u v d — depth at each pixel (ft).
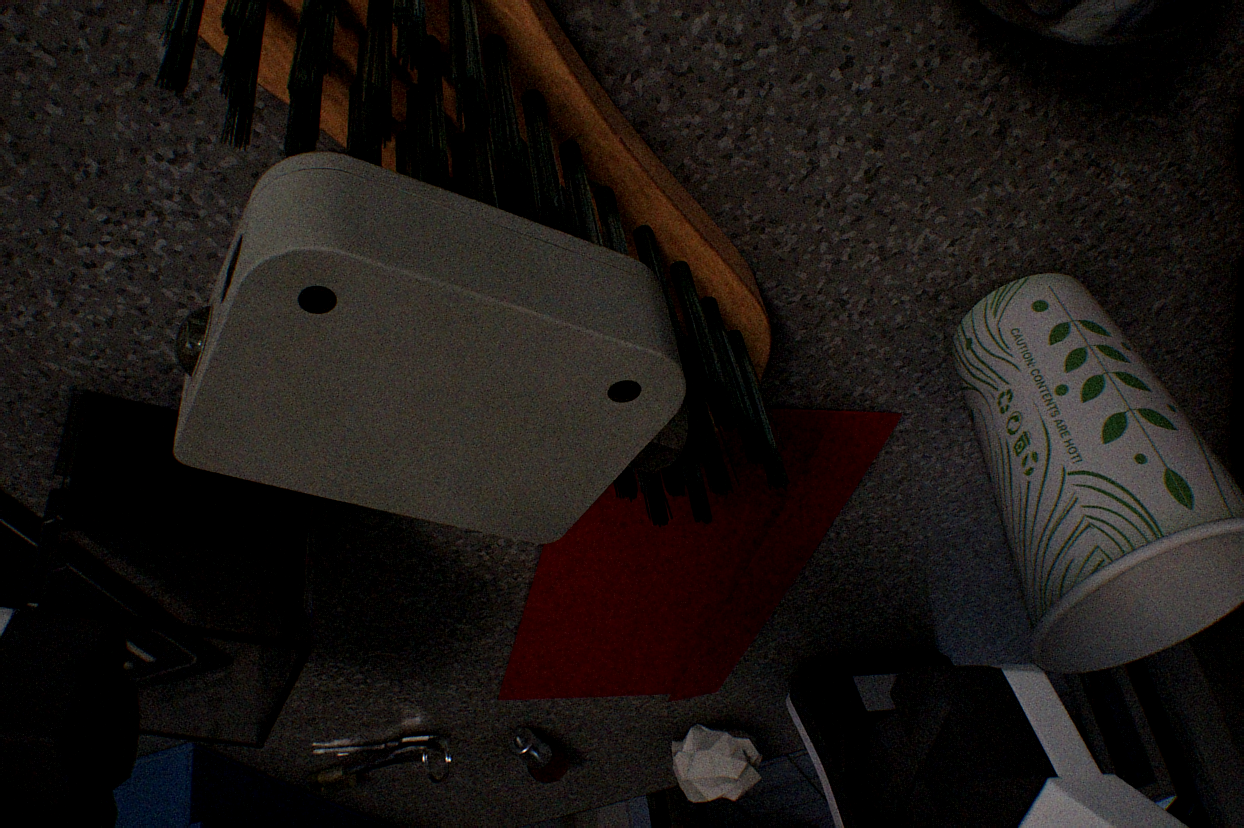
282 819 1.726
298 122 0.519
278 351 0.515
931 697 0.302
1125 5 0.603
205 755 1.609
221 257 0.843
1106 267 1.028
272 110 0.742
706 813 9.886
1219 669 5.739
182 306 0.877
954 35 0.781
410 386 0.552
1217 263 1.049
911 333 1.064
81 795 0.253
